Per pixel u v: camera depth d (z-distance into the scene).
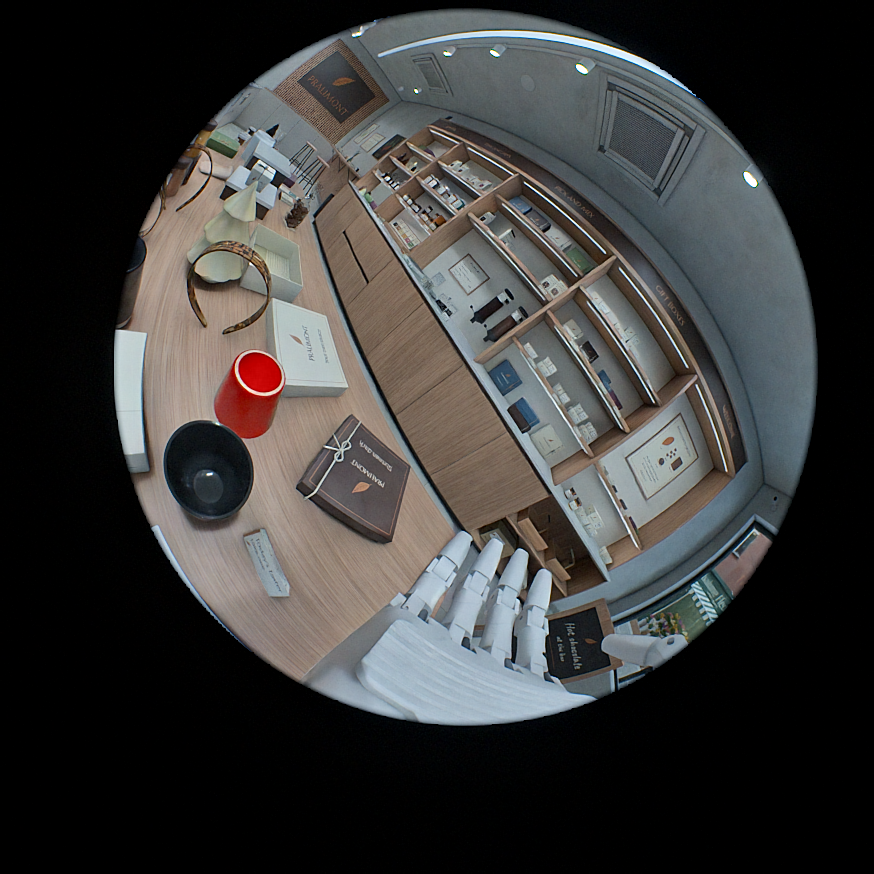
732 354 1.074
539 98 1.057
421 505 0.392
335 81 1.493
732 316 0.932
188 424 0.086
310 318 0.382
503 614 0.061
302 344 0.329
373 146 2.653
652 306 1.199
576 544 1.466
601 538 1.393
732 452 0.843
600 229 1.295
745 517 0.699
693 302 1.251
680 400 1.273
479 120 2.005
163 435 0.080
